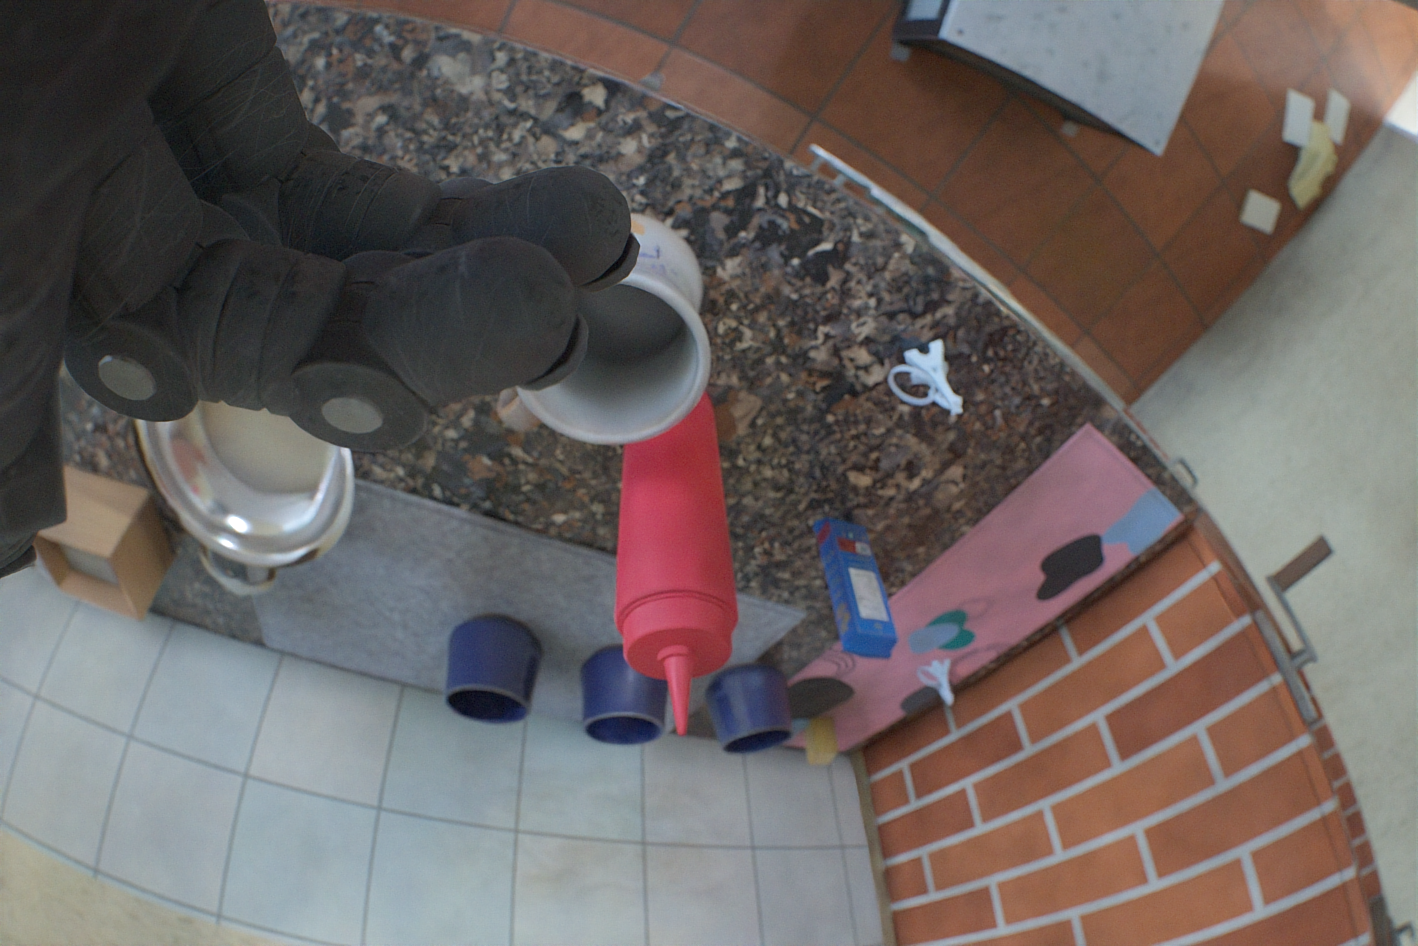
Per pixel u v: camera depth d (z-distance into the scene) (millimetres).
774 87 788
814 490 397
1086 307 1164
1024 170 899
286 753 459
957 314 289
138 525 303
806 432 355
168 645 431
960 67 735
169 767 372
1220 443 1133
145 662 405
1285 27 402
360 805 475
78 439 253
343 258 61
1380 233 600
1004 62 533
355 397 55
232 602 437
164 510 332
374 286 52
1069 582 517
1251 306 1036
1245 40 491
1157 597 503
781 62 748
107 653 377
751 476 382
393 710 552
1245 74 565
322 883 409
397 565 413
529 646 471
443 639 503
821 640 563
